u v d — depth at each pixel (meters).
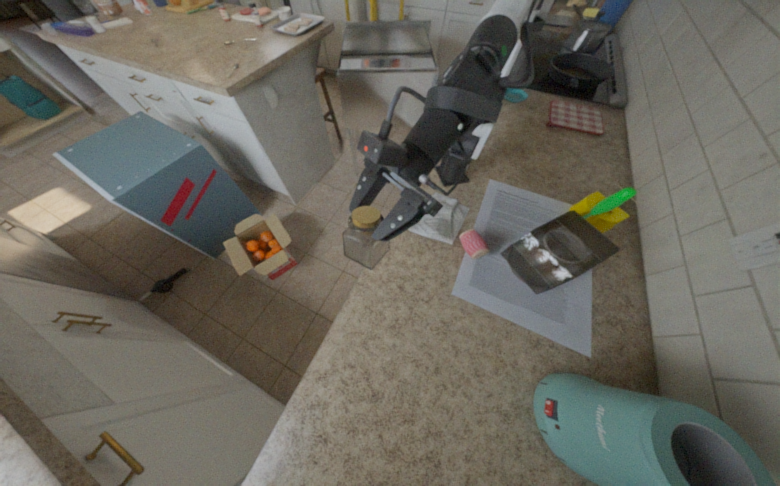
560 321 0.459
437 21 2.085
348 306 0.480
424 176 0.275
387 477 0.345
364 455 0.359
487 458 0.355
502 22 0.244
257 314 1.351
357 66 1.279
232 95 1.000
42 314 0.739
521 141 0.758
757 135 0.412
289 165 1.539
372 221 0.297
